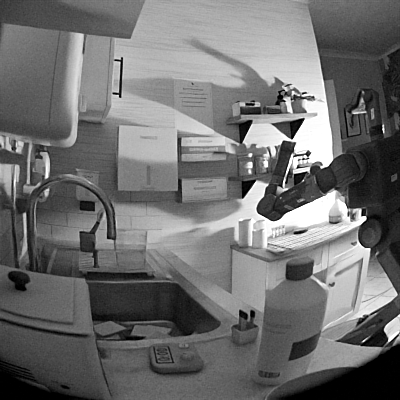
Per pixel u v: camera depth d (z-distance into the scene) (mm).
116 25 472
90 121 1315
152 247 1079
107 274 696
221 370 181
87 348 134
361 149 847
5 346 95
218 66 1696
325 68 3584
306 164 1464
